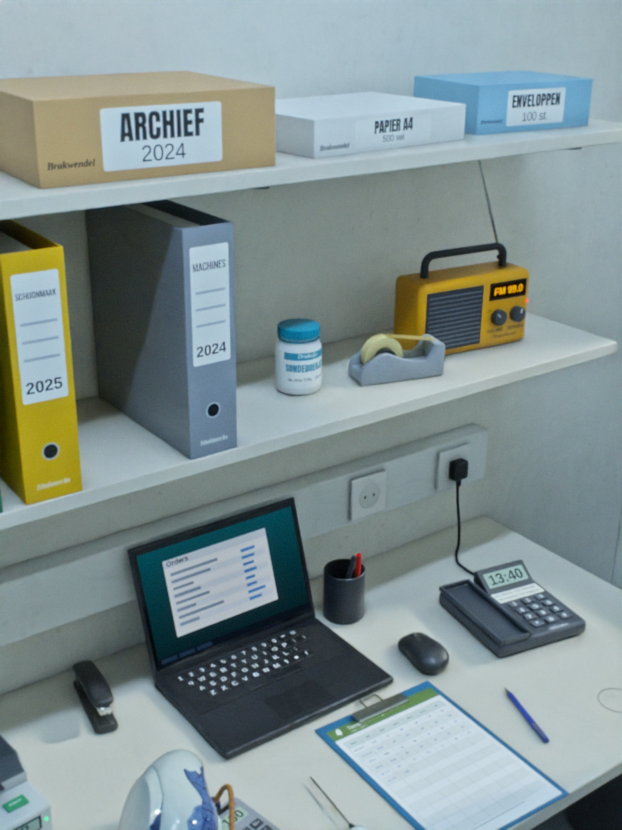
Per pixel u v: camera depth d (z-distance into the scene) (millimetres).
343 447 2048
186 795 1367
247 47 1652
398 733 1676
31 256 1237
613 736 1680
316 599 2033
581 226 2252
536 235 2178
